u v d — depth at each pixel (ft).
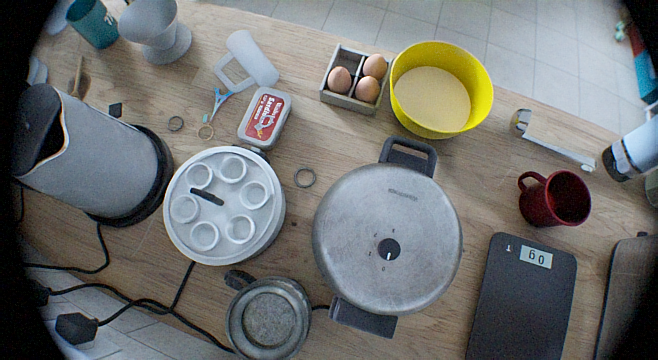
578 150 1.715
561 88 5.370
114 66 1.769
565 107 5.250
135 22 1.622
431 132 1.417
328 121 1.703
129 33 1.575
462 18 5.732
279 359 0.986
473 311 1.438
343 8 5.674
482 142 1.702
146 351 1.033
